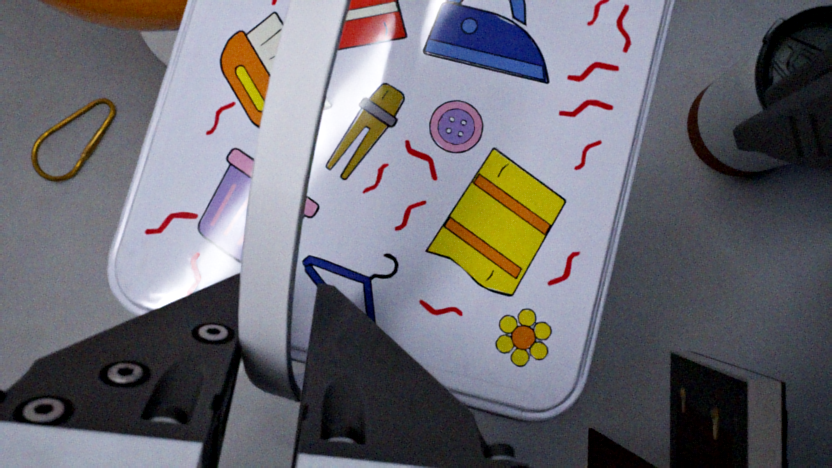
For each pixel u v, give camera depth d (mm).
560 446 500
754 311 511
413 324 187
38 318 506
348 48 195
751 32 532
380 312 187
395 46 195
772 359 508
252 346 138
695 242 515
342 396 129
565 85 194
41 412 105
